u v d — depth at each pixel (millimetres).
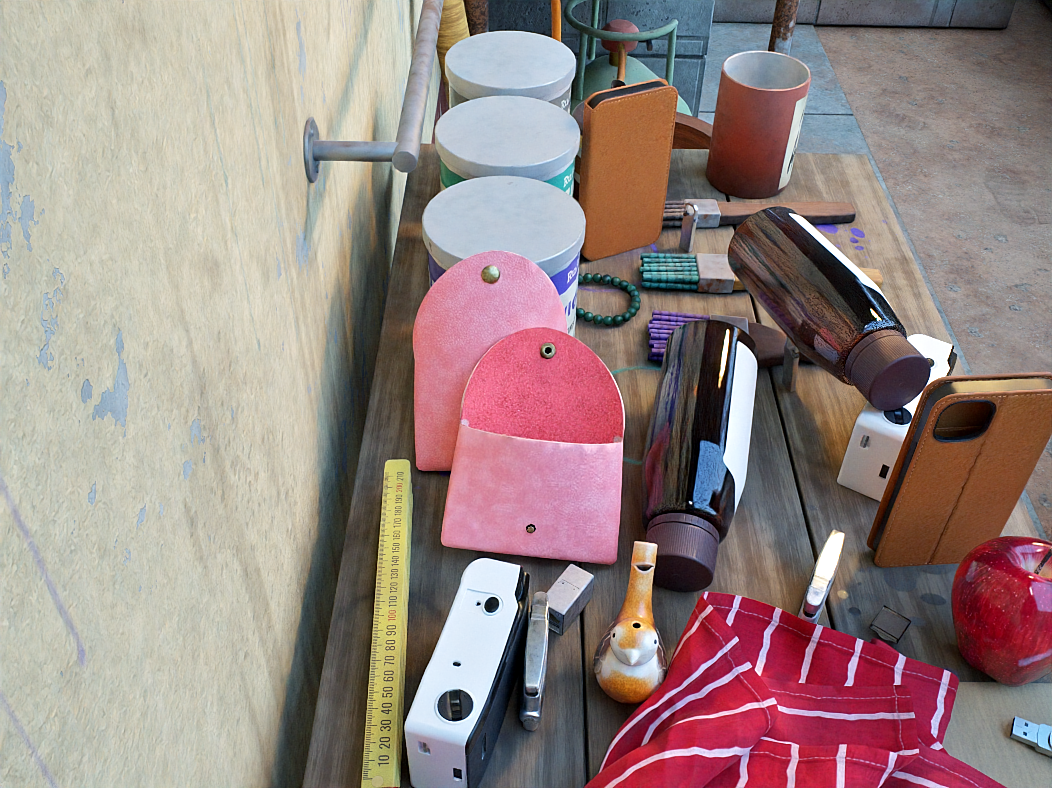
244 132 500
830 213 954
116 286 345
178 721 417
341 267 777
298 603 645
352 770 566
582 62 1816
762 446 752
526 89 875
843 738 570
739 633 618
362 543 681
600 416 682
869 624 641
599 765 571
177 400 409
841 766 538
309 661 683
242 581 511
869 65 2982
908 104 2813
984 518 646
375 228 954
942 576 669
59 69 300
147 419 376
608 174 860
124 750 360
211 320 452
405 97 695
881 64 2988
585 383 690
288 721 622
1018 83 2915
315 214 676
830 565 619
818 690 597
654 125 850
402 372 803
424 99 696
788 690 598
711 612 579
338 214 760
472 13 1556
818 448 751
